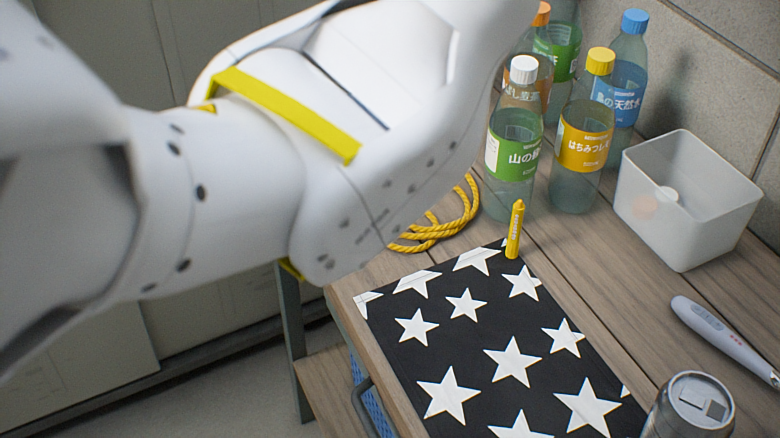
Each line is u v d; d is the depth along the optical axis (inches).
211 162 13.29
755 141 35.60
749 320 32.56
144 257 11.92
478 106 17.06
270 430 64.72
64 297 11.18
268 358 70.16
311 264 15.13
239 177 13.60
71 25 44.54
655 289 33.83
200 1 47.46
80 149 9.64
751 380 30.33
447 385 30.06
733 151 37.05
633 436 28.43
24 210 9.49
